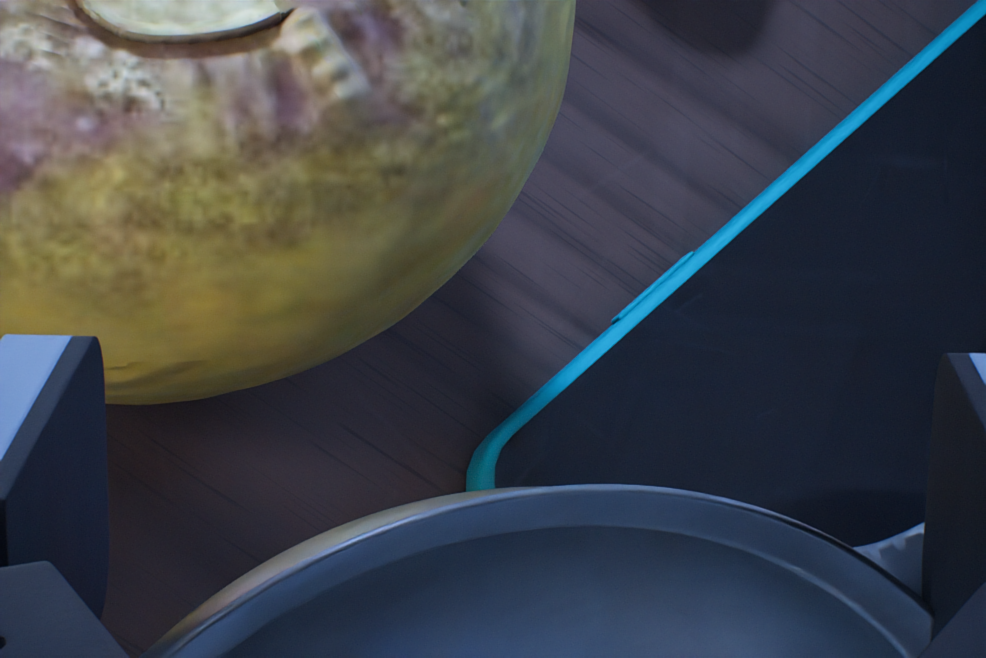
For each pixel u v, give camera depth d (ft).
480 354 1.306
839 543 0.606
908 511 1.333
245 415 1.255
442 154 1.001
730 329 1.323
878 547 0.651
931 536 0.629
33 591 0.417
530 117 1.048
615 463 1.281
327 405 1.271
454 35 0.995
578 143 1.356
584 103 1.364
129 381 1.018
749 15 1.413
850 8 1.438
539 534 0.658
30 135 0.948
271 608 0.562
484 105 1.013
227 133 0.953
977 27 1.425
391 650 0.680
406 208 0.998
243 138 0.956
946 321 1.370
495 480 1.257
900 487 1.334
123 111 0.946
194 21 0.950
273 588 0.557
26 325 0.984
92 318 0.979
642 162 1.367
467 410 1.296
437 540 0.573
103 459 0.634
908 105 1.396
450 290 1.309
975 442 0.571
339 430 1.269
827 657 0.680
